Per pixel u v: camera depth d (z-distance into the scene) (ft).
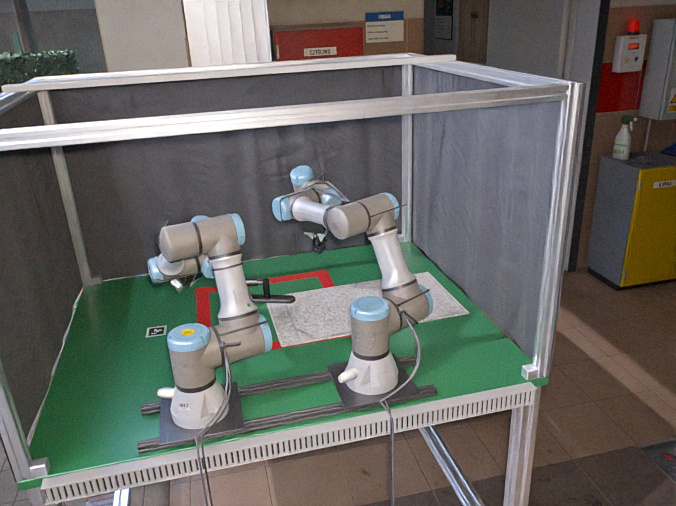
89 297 6.444
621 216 11.702
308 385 4.779
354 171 7.098
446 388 4.663
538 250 4.664
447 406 4.472
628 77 11.698
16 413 3.819
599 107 11.802
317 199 5.023
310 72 6.535
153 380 4.939
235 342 4.173
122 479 4.013
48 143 3.193
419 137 6.796
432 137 6.424
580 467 7.725
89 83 4.907
